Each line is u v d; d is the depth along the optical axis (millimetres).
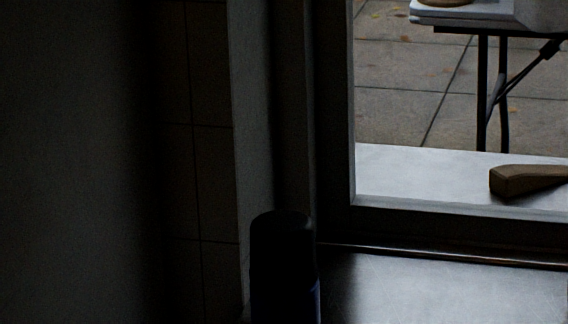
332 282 1839
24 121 1377
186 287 1796
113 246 1624
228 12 1640
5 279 1362
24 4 1358
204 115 1694
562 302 1777
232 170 1714
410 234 1942
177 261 1784
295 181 1897
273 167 1877
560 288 1809
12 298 1380
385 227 1947
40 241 1433
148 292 1747
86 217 1542
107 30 1560
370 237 1950
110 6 1563
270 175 1866
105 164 1583
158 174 1742
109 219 1606
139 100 1669
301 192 1901
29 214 1403
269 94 1832
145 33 1671
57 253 1475
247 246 1787
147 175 1713
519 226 1897
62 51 1450
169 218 1762
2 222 1347
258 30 1763
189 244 1770
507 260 1866
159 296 1786
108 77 1572
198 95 1686
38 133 1409
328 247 1924
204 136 1705
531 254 1893
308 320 1563
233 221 1742
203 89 1681
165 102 1700
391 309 1773
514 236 1905
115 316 1646
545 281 1826
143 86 1678
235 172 1714
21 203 1384
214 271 1777
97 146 1557
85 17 1499
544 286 1815
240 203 1744
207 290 1790
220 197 1733
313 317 1568
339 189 1941
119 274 1649
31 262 1416
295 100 1850
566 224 1880
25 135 1381
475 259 1877
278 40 1823
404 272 1858
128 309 1685
